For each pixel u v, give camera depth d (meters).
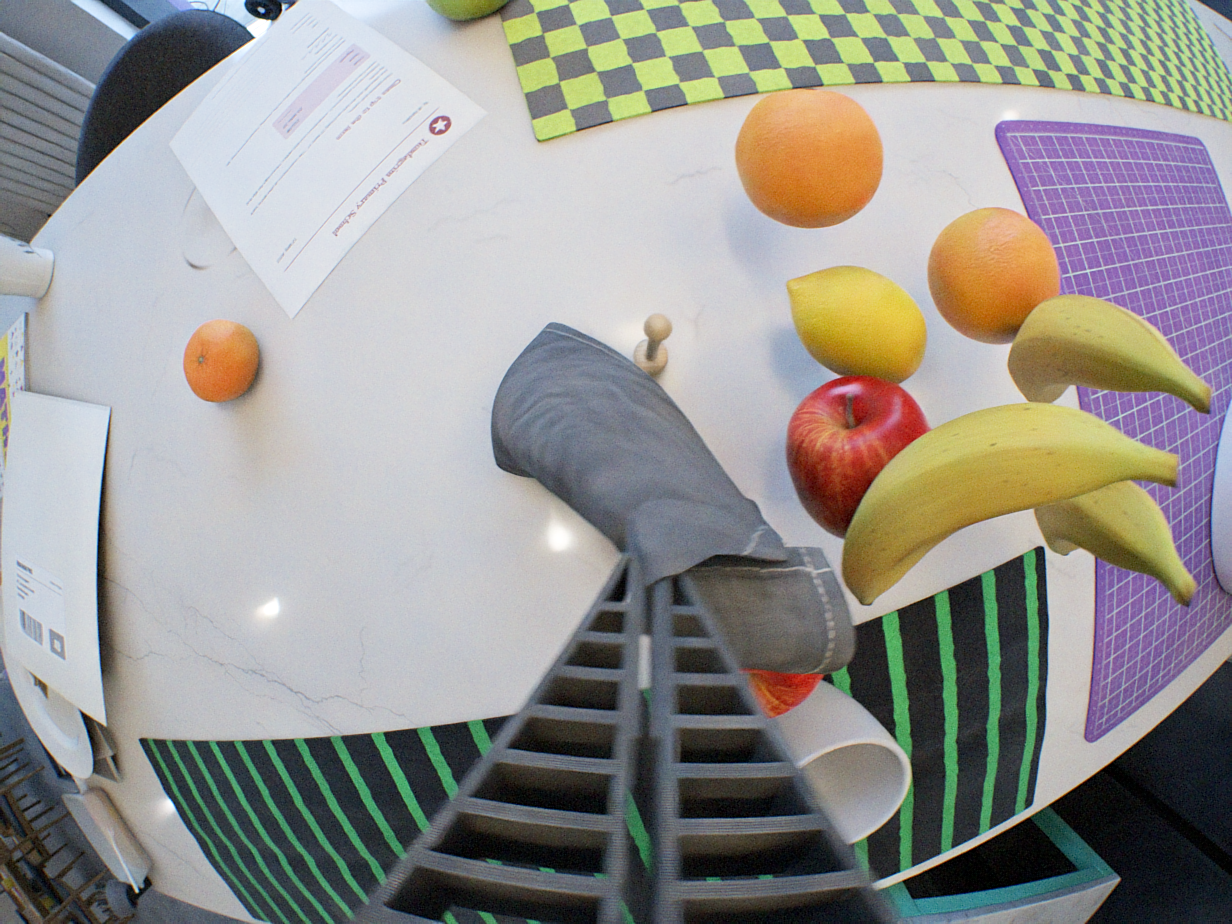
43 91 0.642
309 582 0.330
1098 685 0.308
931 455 0.144
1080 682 0.311
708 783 0.056
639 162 0.300
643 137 0.299
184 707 0.349
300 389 0.320
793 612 0.124
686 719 0.064
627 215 0.303
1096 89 0.266
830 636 0.125
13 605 0.297
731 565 0.128
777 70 0.287
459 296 0.311
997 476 0.121
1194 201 0.266
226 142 0.308
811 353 0.239
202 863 0.372
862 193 0.198
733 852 0.051
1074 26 0.260
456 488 0.320
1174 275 0.277
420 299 0.312
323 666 0.335
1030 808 0.322
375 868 0.346
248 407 0.323
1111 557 0.124
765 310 0.304
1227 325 0.274
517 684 0.328
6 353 0.330
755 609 0.120
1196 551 0.294
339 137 0.303
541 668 0.326
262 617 0.335
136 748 0.361
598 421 0.165
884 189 0.294
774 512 0.313
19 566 0.302
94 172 0.316
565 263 0.307
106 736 0.358
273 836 0.348
